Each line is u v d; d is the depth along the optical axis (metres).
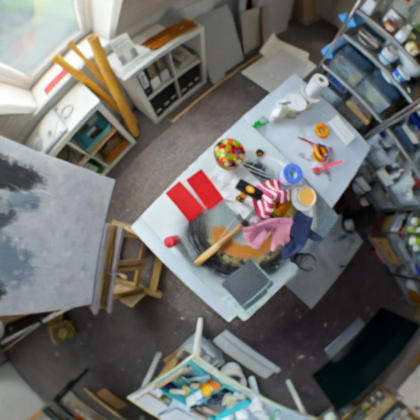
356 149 1.057
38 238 0.734
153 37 1.121
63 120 1.094
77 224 0.954
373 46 0.661
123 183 1.837
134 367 1.603
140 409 1.504
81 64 1.013
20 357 1.514
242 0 1.352
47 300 0.767
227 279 0.924
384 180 1.258
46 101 0.995
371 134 1.082
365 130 1.345
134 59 1.118
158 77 1.432
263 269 0.936
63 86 1.059
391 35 0.452
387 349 1.069
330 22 2.146
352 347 1.476
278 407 0.902
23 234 0.654
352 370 1.197
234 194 0.979
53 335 1.308
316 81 0.835
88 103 1.105
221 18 1.459
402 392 1.232
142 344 1.645
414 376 1.288
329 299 1.692
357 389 0.936
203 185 0.975
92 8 0.683
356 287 1.699
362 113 1.066
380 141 1.237
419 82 0.643
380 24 0.460
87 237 1.027
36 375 1.484
